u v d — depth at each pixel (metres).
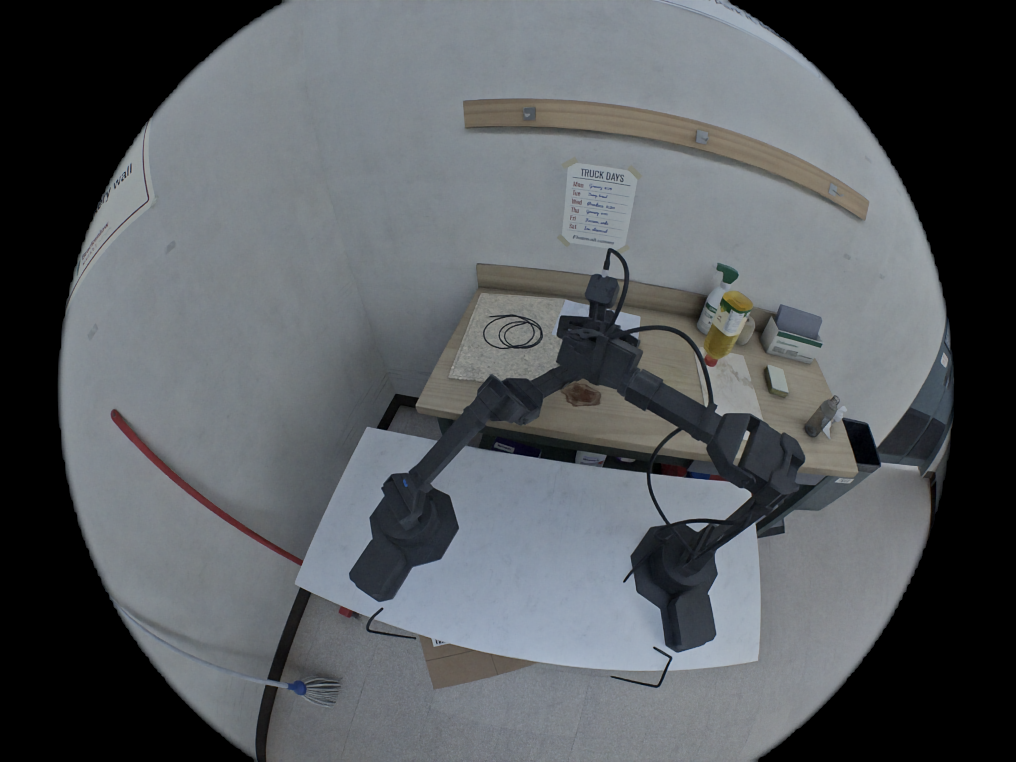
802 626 1.021
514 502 0.789
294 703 0.916
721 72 0.538
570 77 0.698
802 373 0.964
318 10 0.489
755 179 0.748
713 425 0.394
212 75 0.358
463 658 1.154
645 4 0.436
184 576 0.644
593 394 0.930
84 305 0.287
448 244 1.214
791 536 1.377
